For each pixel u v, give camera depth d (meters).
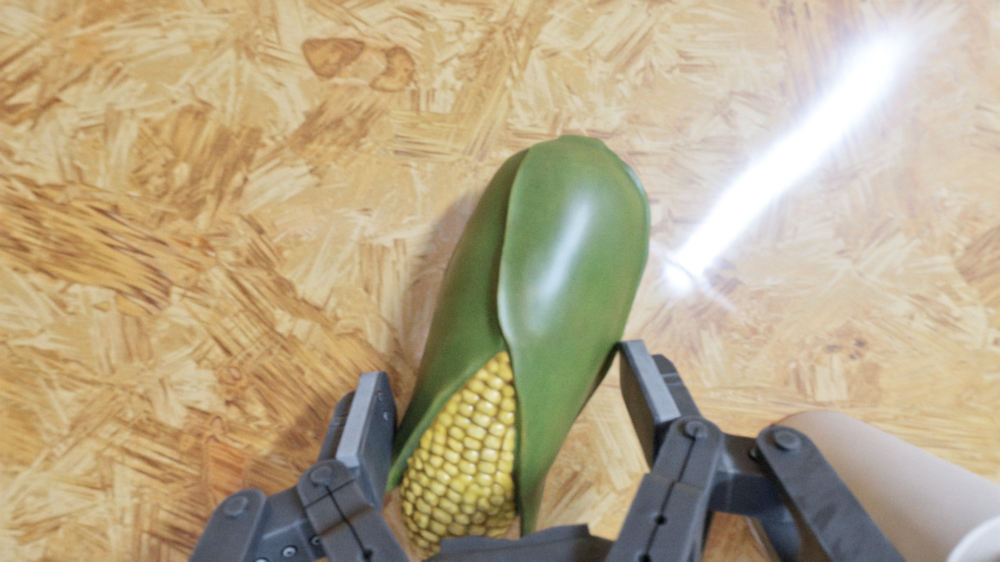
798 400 0.203
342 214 0.205
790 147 0.208
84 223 0.203
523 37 0.209
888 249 0.206
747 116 0.209
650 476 0.109
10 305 0.201
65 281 0.202
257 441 0.200
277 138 0.206
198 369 0.201
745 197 0.207
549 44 0.209
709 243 0.206
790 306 0.205
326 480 0.123
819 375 0.204
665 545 0.095
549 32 0.209
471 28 0.209
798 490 0.107
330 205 0.205
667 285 0.205
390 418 0.165
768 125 0.208
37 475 0.198
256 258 0.203
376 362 0.202
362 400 0.151
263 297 0.203
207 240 0.203
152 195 0.204
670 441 0.123
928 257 0.207
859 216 0.207
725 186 0.207
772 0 0.211
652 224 0.206
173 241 0.203
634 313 0.204
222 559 0.109
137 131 0.205
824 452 0.172
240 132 0.206
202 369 0.201
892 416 0.203
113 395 0.200
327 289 0.203
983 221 0.208
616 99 0.208
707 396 0.203
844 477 0.158
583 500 0.200
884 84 0.210
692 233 0.206
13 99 0.205
